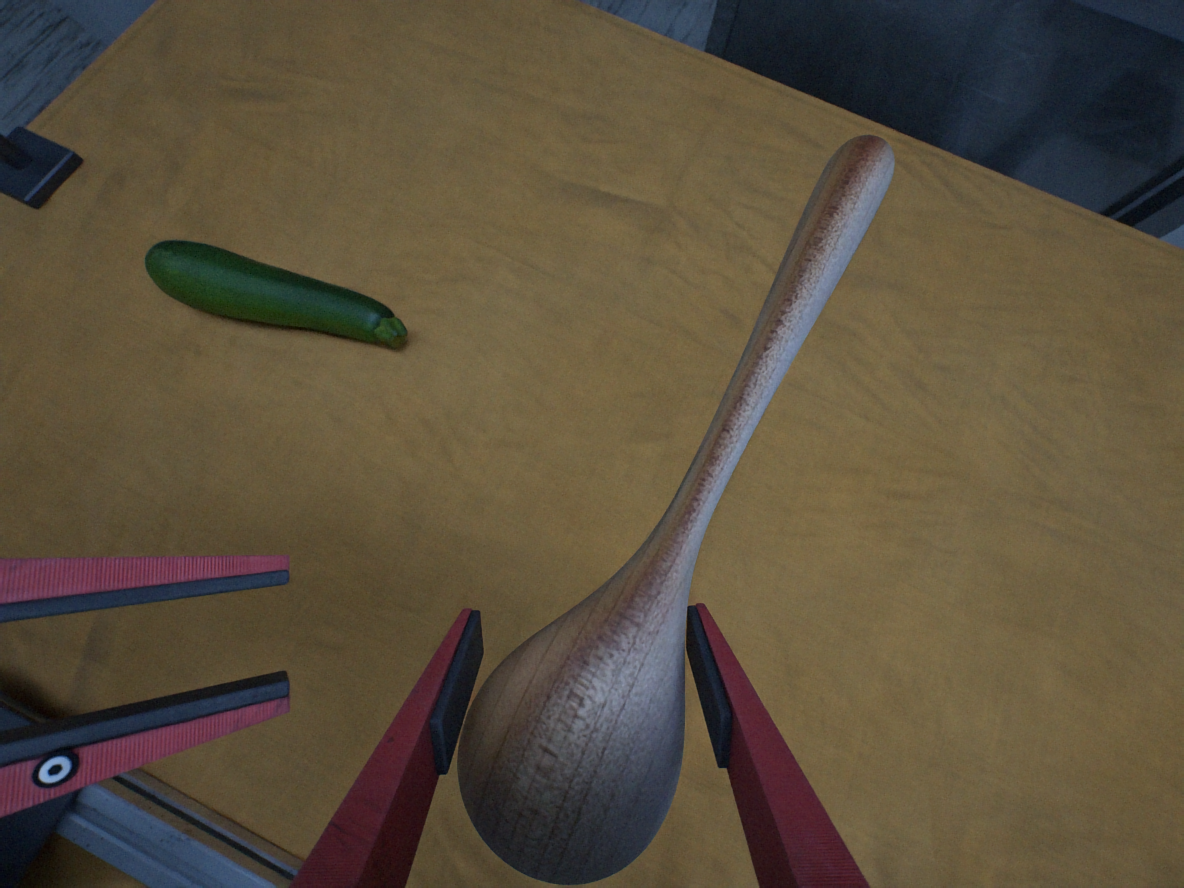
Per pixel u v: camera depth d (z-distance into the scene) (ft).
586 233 1.479
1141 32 1.851
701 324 1.420
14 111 4.781
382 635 1.167
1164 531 1.330
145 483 1.229
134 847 0.963
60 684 1.108
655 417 1.341
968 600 1.257
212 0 1.637
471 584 1.207
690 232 1.498
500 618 1.190
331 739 1.107
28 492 1.210
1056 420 1.399
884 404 1.385
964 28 2.058
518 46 1.652
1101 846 1.130
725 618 1.216
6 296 1.336
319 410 1.299
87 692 1.107
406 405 1.314
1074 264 1.539
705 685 0.322
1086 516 1.330
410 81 1.592
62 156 1.411
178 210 1.430
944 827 1.123
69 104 1.504
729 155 1.580
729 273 1.468
